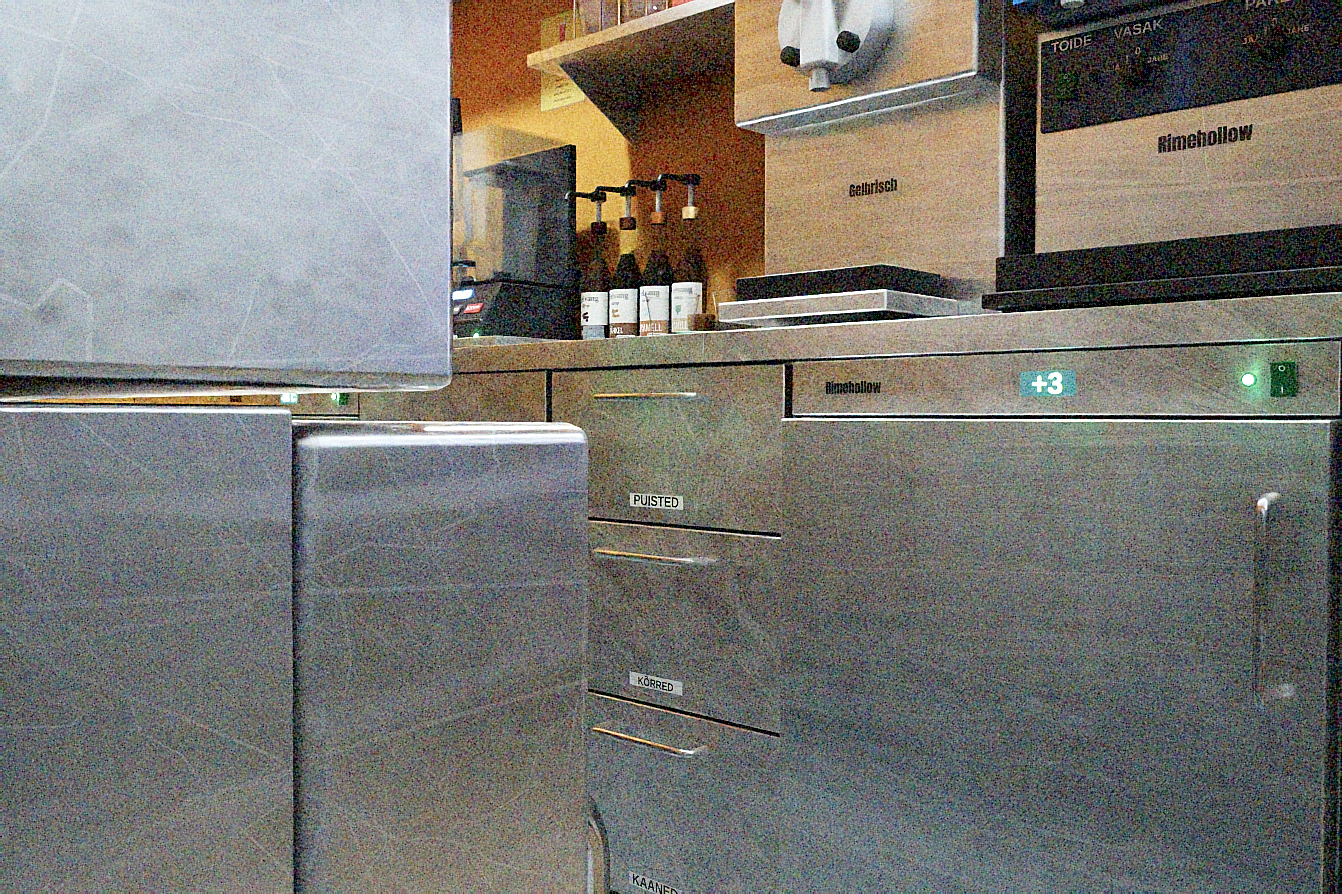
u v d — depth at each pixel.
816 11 1.455
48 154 0.108
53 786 0.109
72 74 0.109
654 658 1.595
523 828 0.154
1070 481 1.162
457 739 0.146
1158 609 1.105
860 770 1.338
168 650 0.117
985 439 1.224
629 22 2.146
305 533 0.131
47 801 0.109
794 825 1.404
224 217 0.120
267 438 0.124
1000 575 1.215
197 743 0.119
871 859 1.329
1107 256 1.221
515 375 1.789
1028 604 1.194
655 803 1.598
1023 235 1.482
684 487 1.552
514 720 0.152
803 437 1.386
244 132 0.122
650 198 2.476
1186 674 1.088
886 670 1.312
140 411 0.114
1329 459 1.005
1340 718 1.043
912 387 1.312
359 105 0.132
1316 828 1.015
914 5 1.442
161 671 0.116
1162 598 1.102
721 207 2.341
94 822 0.112
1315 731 1.014
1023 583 1.198
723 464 1.505
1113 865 1.138
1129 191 1.344
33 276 0.107
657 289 2.310
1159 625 1.104
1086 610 1.153
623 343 1.616
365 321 0.133
